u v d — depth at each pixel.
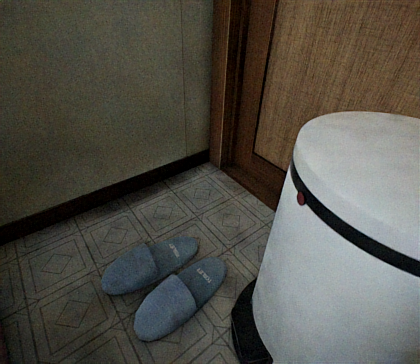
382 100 0.513
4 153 0.556
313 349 0.323
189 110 0.813
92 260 0.632
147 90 0.688
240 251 0.670
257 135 0.840
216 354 0.482
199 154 0.944
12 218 0.640
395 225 0.184
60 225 0.717
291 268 0.301
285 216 0.303
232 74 0.757
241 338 0.449
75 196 0.718
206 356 0.479
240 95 0.808
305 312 0.302
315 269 0.263
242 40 0.701
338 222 0.219
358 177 0.219
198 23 0.680
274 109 0.743
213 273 0.595
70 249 0.655
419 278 0.192
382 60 0.489
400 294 0.209
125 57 0.610
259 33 0.674
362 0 0.479
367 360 0.282
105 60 0.586
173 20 0.635
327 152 0.252
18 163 0.583
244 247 0.681
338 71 0.561
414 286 0.198
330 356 0.309
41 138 0.586
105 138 0.684
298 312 0.314
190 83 0.763
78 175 0.691
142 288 0.580
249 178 0.924
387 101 0.507
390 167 0.230
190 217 0.761
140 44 0.616
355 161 0.238
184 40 0.681
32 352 0.473
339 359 0.303
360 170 0.227
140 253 0.576
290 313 0.330
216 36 0.713
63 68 0.543
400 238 0.184
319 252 0.250
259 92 0.750
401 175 0.221
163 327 0.482
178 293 0.508
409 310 0.214
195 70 0.750
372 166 0.231
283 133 0.749
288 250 0.301
